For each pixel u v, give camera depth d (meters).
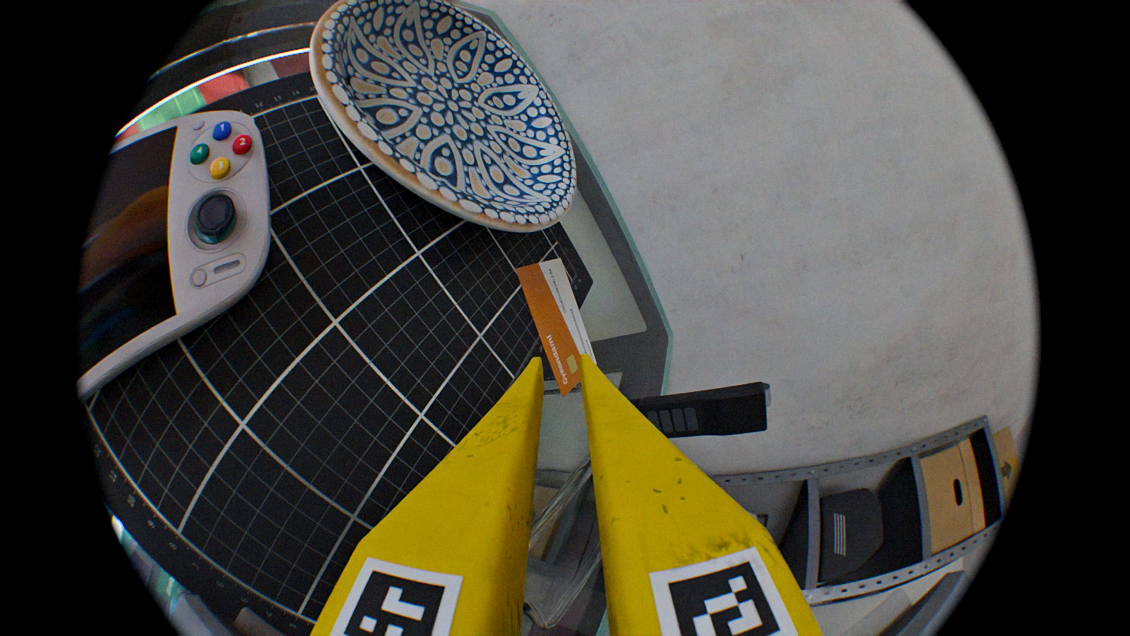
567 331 0.208
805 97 0.192
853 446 0.488
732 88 0.230
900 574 0.186
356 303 0.097
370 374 0.097
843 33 0.099
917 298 0.244
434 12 0.109
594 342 0.503
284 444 0.065
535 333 0.181
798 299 0.365
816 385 0.441
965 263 0.145
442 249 0.135
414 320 0.117
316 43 0.050
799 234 0.308
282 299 0.073
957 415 0.259
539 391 0.106
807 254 0.318
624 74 0.266
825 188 0.251
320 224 0.086
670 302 0.462
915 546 0.222
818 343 0.390
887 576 0.213
